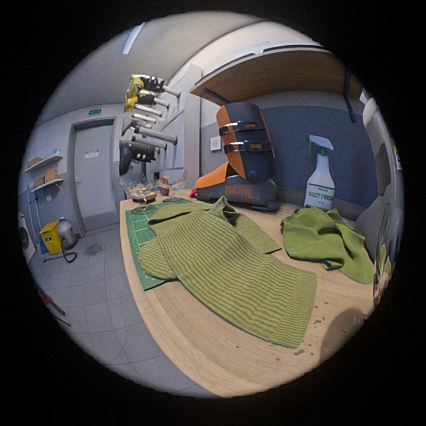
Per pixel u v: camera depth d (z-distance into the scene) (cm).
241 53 23.4
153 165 113.6
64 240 62.1
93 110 70.2
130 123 86.8
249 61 13.9
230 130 26.1
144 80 32.3
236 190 31.0
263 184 27.0
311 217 17.1
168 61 50.3
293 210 30.0
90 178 126.9
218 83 29.2
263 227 20.9
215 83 29.3
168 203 36.2
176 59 49.7
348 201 20.0
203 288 8.6
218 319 5.8
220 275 10.3
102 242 116.8
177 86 55.6
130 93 32.6
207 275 10.1
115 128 122.1
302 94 20.2
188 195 49.4
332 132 18.6
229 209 20.5
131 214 26.0
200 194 39.5
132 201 40.3
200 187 37.3
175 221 21.5
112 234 143.6
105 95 62.5
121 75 42.1
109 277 67.4
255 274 9.6
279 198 40.6
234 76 23.7
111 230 155.0
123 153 68.0
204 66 46.4
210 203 37.3
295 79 14.8
